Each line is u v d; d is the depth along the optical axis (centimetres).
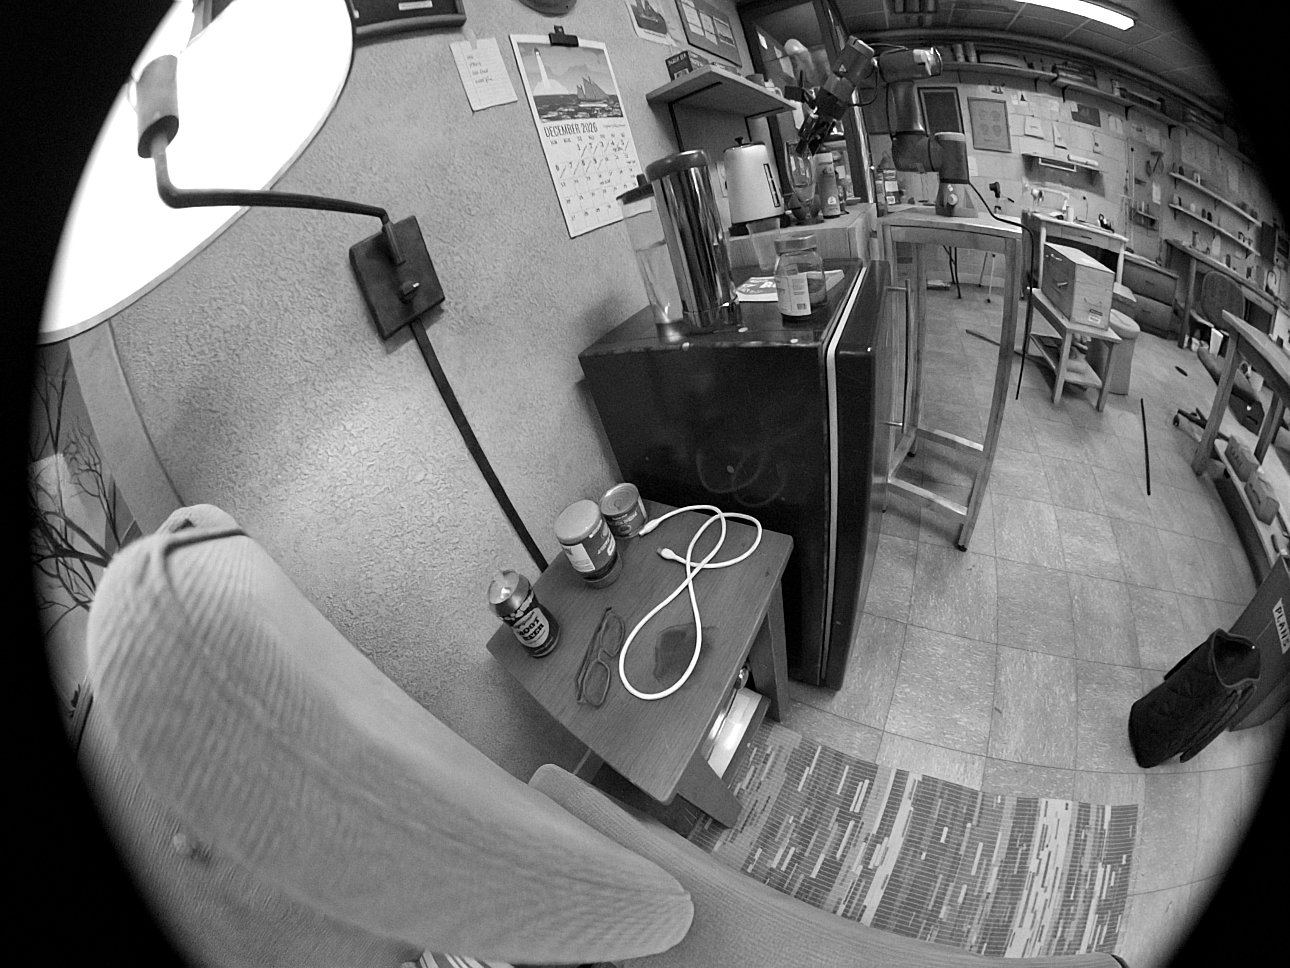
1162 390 87.5
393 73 25.6
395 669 43.0
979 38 118.9
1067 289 102.0
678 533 61.7
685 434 59.3
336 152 24.3
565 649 50.3
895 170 227.4
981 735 59.3
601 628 46.7
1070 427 110.3
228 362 19.6
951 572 95.1
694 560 56.4
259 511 25.5
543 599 59.0
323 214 26.1
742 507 61.7
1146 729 24.8
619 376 60.0
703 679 41.8
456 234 43.6
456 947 5.8
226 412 20.4
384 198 32.7
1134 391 100.9
